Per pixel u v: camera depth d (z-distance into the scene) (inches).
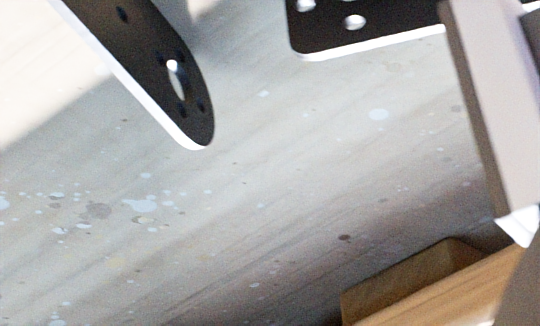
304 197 10.01
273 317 11.59
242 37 8.29
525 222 4.07
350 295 11.23
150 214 9.84
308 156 9.55
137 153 9.15
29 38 7.96
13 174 9.11
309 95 8.93
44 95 8.44
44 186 9.30
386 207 10.34
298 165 9.63
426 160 9.87
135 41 7.33
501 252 9.57
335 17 7.25
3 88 8.31
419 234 10.79
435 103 9.26
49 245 9.96
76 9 6.64
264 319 11.59
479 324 9.44
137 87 7.16
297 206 10.10
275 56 8.51
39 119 8.64
